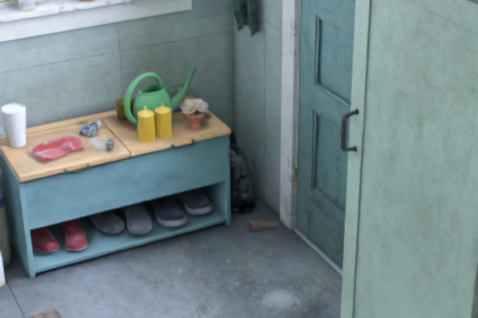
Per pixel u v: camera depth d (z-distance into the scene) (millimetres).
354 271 2750
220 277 3744
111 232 3935
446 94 2195
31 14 3666
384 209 2542
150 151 3729
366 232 2652
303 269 3788
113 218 3968
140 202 4188
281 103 3865
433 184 2318
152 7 3923
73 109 3967
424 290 2454
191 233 4031
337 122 3543
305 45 3632
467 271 2260
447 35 2145
